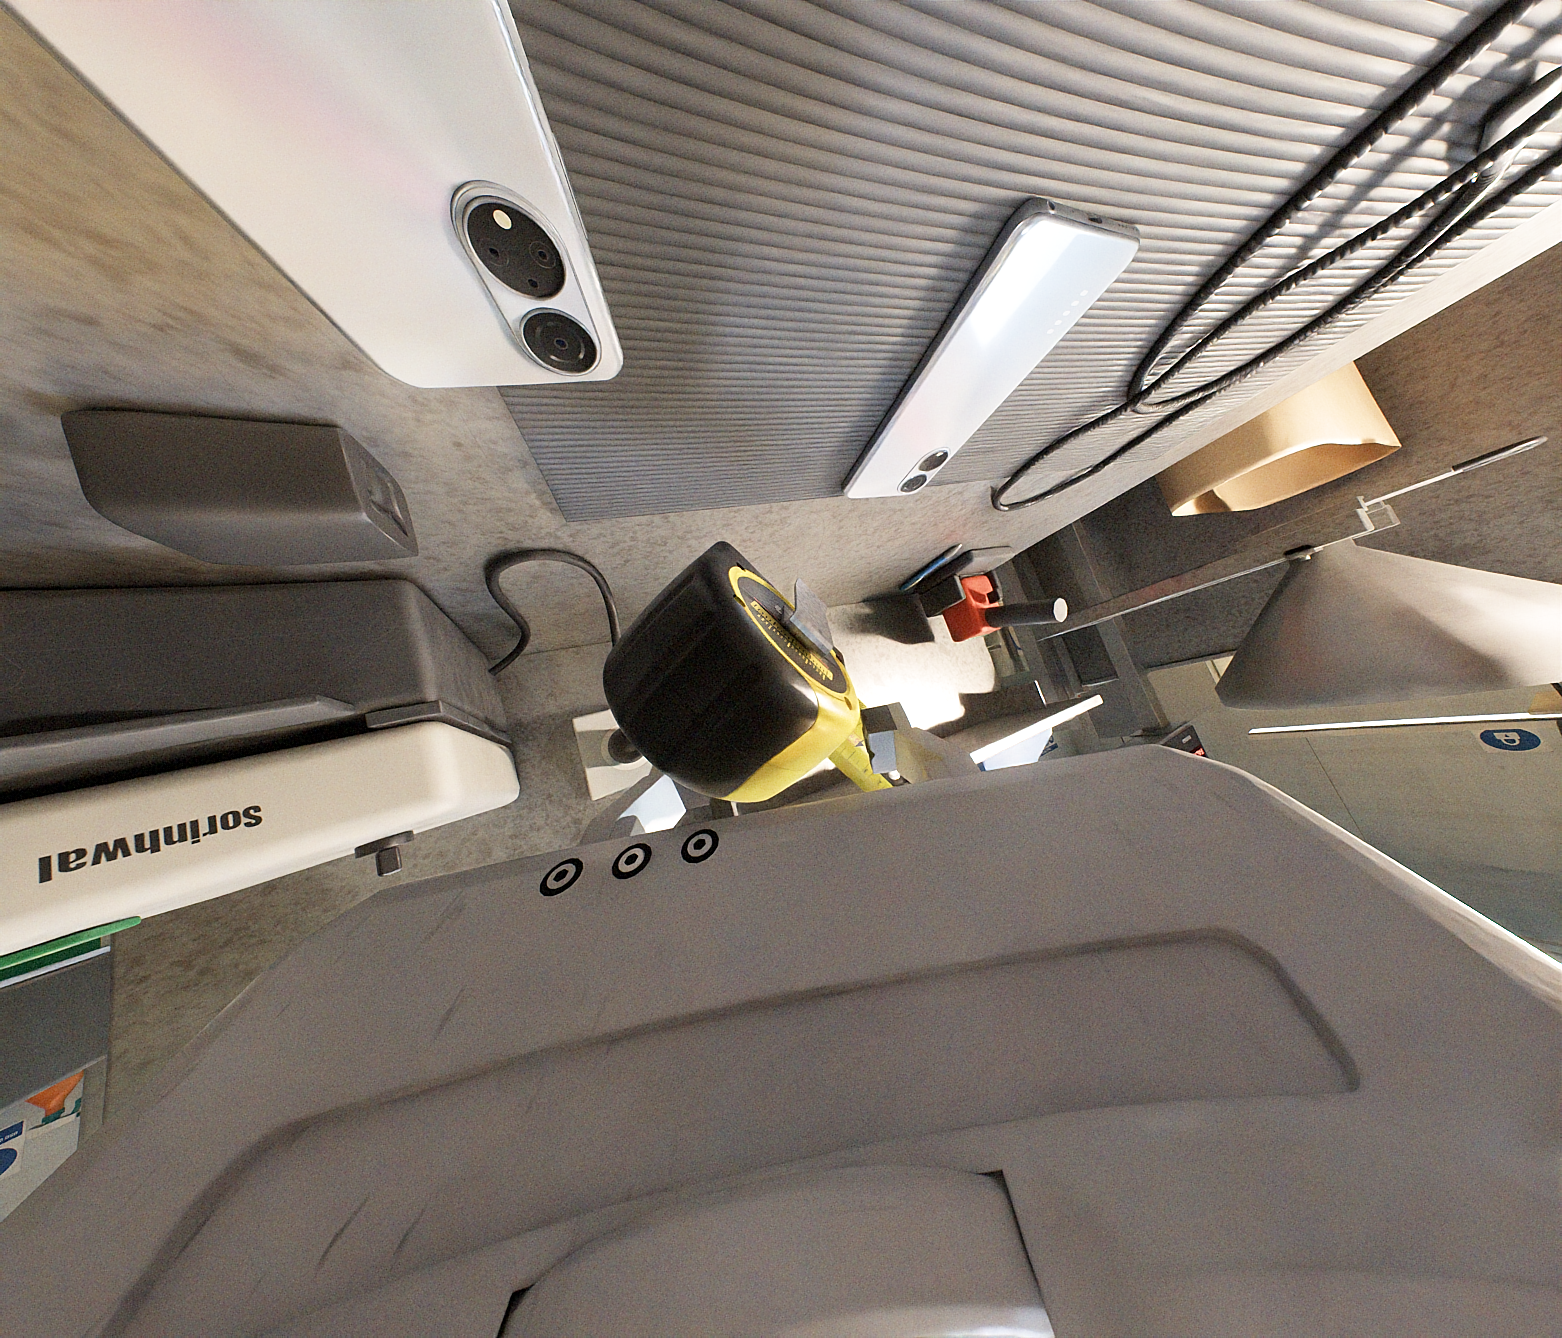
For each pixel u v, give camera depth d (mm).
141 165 109
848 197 140
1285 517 817
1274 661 578
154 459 145
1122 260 189
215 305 130
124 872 191
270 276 126
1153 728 951
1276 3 142
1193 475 527
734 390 195
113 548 198
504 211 113
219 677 213
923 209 151
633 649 110
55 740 174
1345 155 193
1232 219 203
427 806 231
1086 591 1004
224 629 218
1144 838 77
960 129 135
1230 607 900
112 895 190
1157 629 1010
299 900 337
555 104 108
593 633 441
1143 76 143
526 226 117
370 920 89
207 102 96
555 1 98
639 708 105
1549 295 632
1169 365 295
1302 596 580
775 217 139
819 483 292
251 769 210
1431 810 3765
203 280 125
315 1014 75
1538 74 203
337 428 164
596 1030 65
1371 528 527
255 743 227
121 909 193
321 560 174
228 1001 317
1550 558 655
